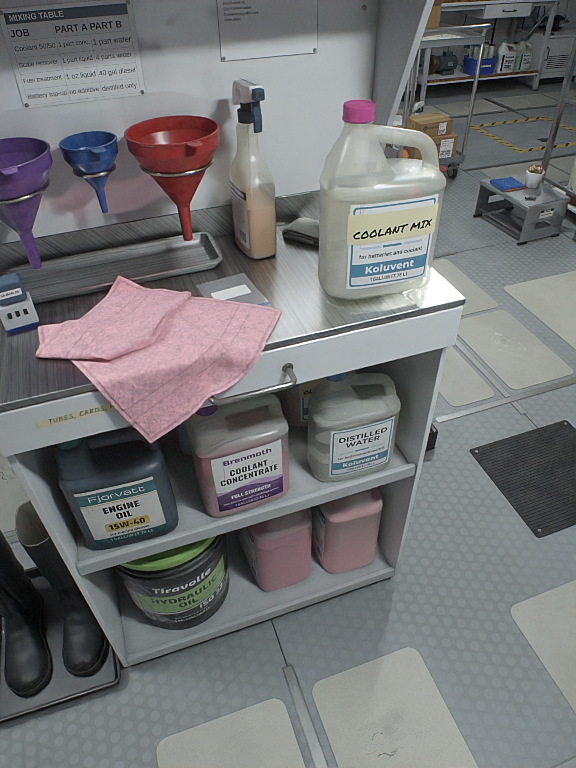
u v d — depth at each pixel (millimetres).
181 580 1245
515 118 4711
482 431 1974
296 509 1172
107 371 781
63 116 870
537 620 1453
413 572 1571
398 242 853
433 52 5418
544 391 2120
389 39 912
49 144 823
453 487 1792
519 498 1749
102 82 856
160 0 814
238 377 828
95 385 767
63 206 958
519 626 1443
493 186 3049
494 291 2658
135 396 798
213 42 874
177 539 1101
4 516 1740
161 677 1370
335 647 1418
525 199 2915
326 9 897
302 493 1199
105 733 1275
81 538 1124
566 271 2787
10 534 1691
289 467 1254
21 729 1282
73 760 1233
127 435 984
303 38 912
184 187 887
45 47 802
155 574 1195
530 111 4865
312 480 1225
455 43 3077
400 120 3821
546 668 1360
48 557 1290
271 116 979
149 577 1207
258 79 932
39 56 806
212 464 1038
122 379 777
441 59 5135
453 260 2887
